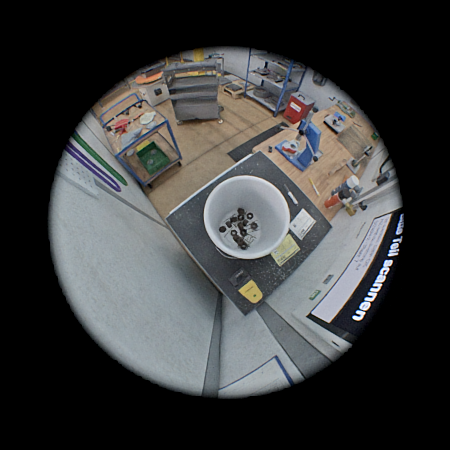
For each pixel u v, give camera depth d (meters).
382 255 0.225
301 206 0.822
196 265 1.637
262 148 1.029
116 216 0.618
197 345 0.425
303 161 0.934
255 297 0.549
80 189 0.414
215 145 2.089
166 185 1.927
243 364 0.346
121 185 1.019
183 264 1.164
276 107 2.074
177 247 1.431
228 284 0.720
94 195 0.491
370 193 0.637
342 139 1.107
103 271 0.315
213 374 0.329
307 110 1.913
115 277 0.347
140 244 0.681
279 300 0.600
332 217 0.915
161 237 1.151
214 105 1.842
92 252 0.317
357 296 0.213
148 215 1.244
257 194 0.630
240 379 0.279
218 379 0.319
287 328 0.386
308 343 0.268
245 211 0.805
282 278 0.729
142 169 1.764
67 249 0.228
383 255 0.221
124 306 0.297
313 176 0.986
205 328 0.593
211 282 1.641
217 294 1.399
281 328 0.405
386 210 0.394
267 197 0.601
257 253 0.487
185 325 0.481
